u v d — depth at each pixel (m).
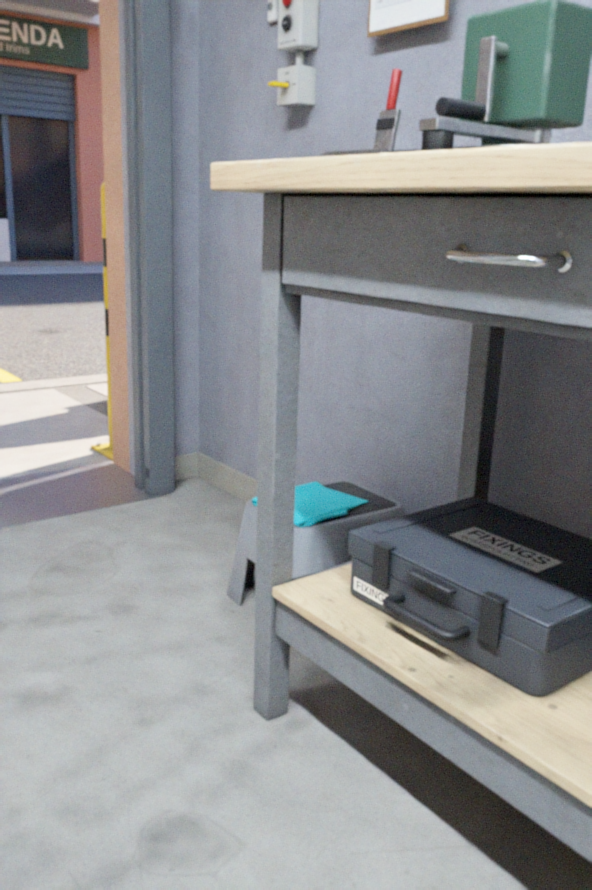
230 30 2.110
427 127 0.996
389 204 0.945
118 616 1.670
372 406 1.868
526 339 1.499
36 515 2.192
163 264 2.218
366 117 1.753
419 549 1.171
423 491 1.772
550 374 1.467
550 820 0.894
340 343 1.929
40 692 1.401
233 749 1.269
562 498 1.484
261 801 1.159
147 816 1.123
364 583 1.220
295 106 1.915
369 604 1.221
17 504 2.268
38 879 1.012
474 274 0.858
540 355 1.479
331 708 1.383
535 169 0.716
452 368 1.655
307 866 1.046
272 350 1.179
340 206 1.014
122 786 1.180
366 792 1.184
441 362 1.677
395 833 1.107
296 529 1.585
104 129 2.377
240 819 1.123
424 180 0.822
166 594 1.773
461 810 1.154
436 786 1.201
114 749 1.260
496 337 1.461
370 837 1.098
